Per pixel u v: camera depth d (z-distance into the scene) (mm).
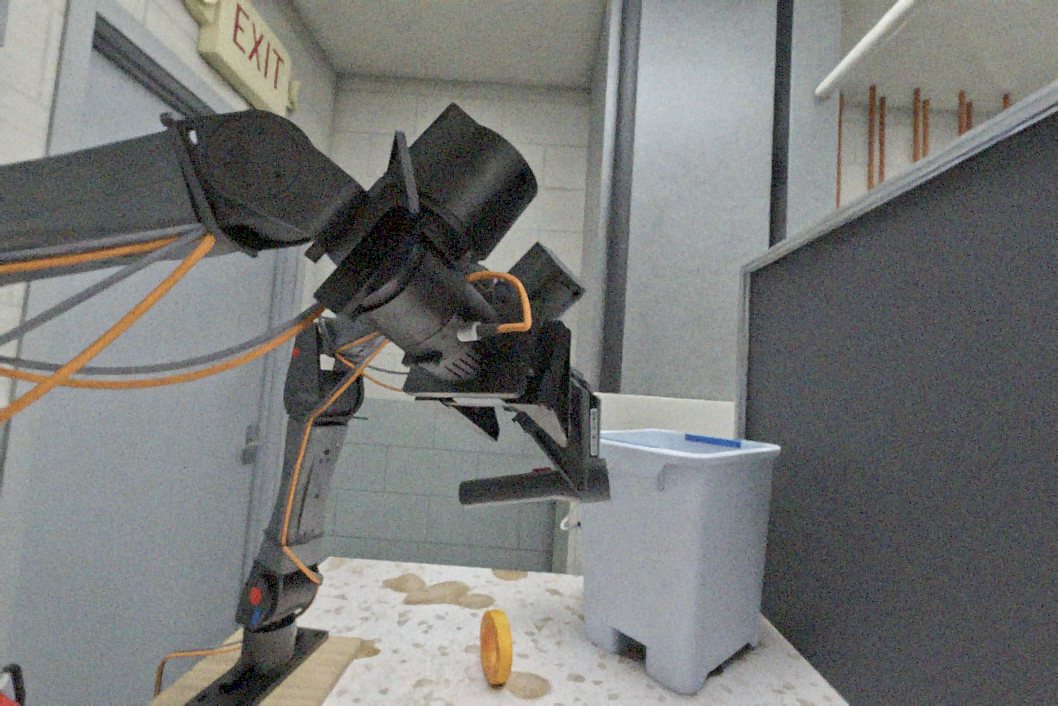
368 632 761
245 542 1823
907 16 1102
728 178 1435
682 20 1470
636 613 715
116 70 1160
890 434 613
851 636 661
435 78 2149
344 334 580
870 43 1201
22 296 914
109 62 1141
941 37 1715
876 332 651
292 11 1765
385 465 2033
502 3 1695
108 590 1235
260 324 1825
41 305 939
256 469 1845
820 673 724
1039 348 436
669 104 1452
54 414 1066
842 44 1781
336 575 964
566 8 1698
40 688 1076
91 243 211
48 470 1061
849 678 660
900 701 568
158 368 236
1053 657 407
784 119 1463
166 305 1363
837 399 727
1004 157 482
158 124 1294
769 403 943
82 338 1120
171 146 229
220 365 249
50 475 1067
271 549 597
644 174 1437
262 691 572
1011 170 474
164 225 229
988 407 481
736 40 1465
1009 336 465
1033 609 426
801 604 787
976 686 475
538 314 322
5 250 220
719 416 1307
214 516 1633
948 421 527
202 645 1615
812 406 793
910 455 578
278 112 1614
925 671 536
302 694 586
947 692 506
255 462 1847
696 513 661
